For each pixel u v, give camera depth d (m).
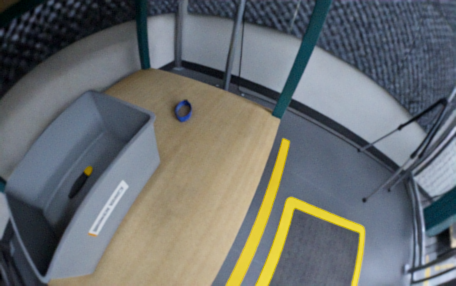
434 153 0.414
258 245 0.450
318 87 0.795
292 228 0.494
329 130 0.908
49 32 0.196
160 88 0.570
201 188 0.349
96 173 0.311
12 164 0.199
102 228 0.197
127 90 0.541
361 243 0.446
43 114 0.336
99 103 0.314
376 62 0.489
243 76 0.978
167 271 0.223
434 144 0.418
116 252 0.219
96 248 0.181
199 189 0.347
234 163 0.405
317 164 0.707
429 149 0.470
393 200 0.611
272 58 0.809
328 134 0.878
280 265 0.404
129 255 0.224
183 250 0.257
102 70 0.561
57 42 0.250
